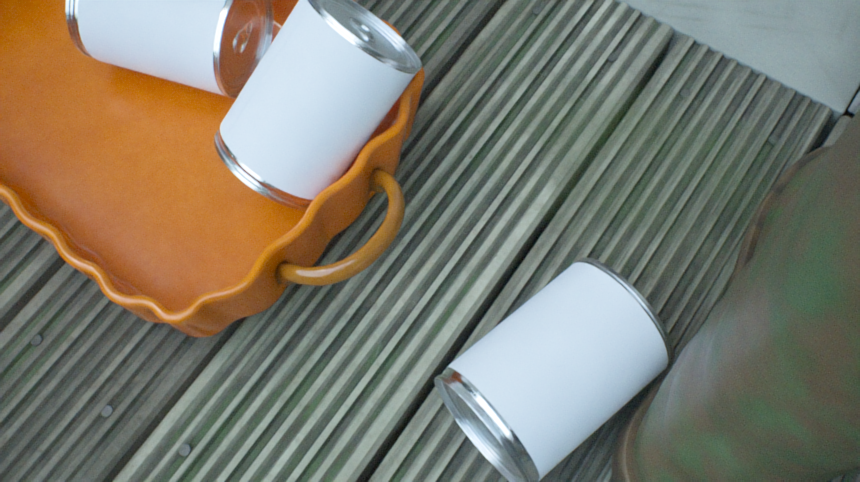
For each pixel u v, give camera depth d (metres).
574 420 0.453
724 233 0.569
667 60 0.627
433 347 0.541
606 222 0.574
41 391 0.537
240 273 0.550
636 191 0.586
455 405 0.506
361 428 0.523
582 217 0.578
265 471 0.514
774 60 0.625
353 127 0.501
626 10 0.648
